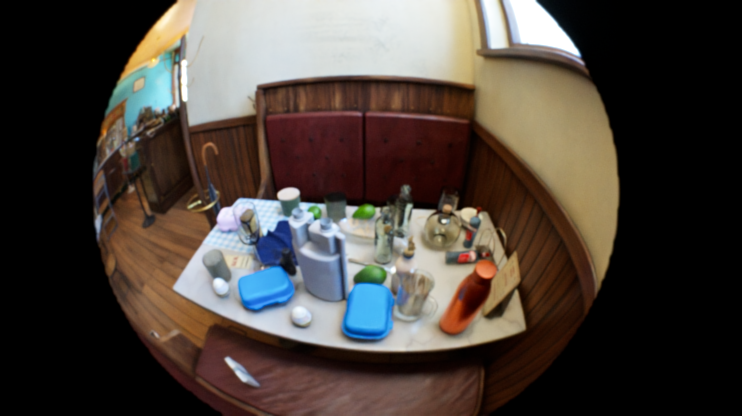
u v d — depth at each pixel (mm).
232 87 1209
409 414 392
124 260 1286
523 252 574
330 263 498
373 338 446
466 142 1091
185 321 1032
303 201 1478
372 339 474
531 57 391
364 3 887
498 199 824
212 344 599
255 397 424
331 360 634
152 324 827
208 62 1112
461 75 1030
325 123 1146
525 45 527
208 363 501
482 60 854
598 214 216
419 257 713
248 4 886
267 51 1080
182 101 938
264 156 1251
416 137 1121
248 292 516
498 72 716
